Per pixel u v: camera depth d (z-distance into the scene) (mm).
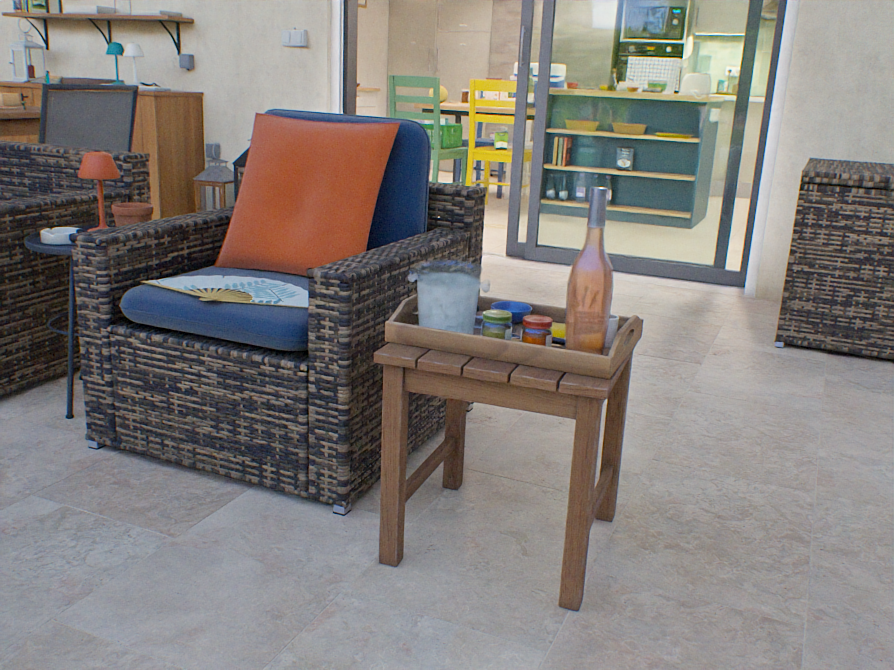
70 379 2360
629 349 1659
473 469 2182
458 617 1580
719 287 4338
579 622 1582
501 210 6583
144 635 1489
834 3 3726
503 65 8472
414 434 2204
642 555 1818
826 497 2121
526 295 3992
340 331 1799
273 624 1535
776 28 3986
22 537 1777
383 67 9007
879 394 2879
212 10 4990
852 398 2828
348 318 1791
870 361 3235
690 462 2283
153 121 4845
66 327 2647
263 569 1702
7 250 2404
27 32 5383
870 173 3168
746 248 4277
